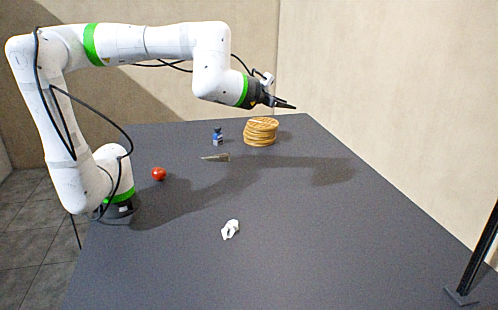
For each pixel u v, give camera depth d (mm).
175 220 1136
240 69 3168
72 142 856
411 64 1332
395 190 1323
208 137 1807
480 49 1020
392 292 865
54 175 870
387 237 1063
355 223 1128
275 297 848
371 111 1645
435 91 1216
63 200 908
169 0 2776
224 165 1509
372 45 1591
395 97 1449
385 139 1547
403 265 953
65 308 814
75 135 864
